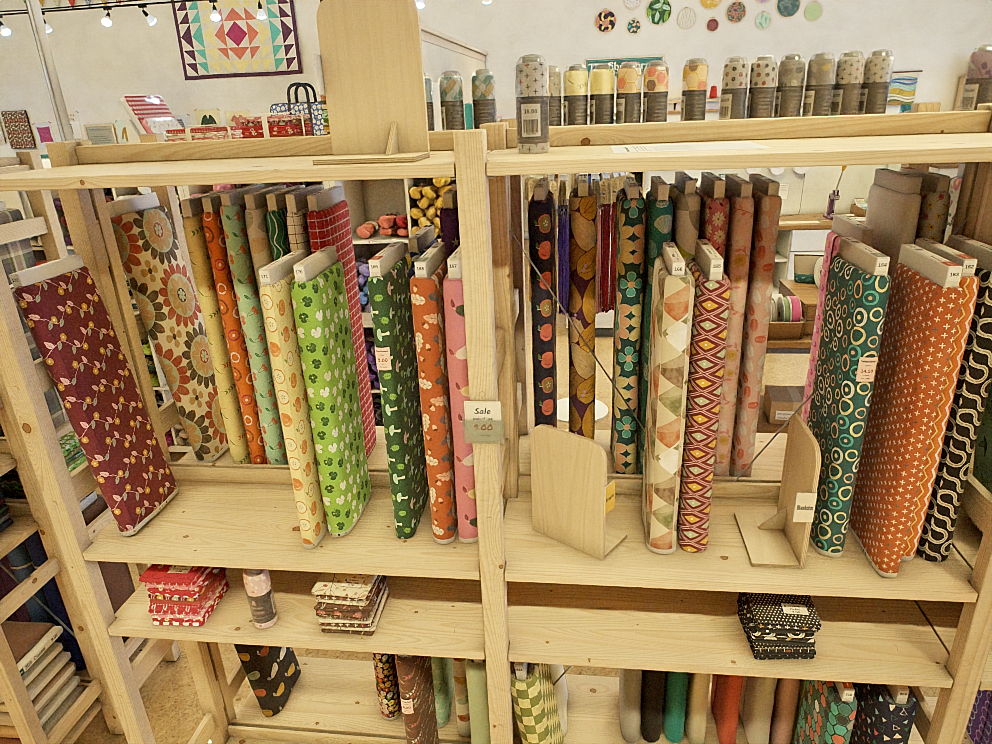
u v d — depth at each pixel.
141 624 1.480
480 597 1.517
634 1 8.378
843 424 1.188
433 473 1.310
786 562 1.262
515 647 1.374
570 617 1.447
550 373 1.476
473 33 8.749
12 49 9.548
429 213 3.092
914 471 1.134
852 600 1.458
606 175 3.540
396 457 1.320
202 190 3.328
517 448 1.533
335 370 1.316
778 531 1.352
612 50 8.626
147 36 9.258
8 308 1.215
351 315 1.585
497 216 1.293
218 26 9.067
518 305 1.667
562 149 1.184
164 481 1.547
